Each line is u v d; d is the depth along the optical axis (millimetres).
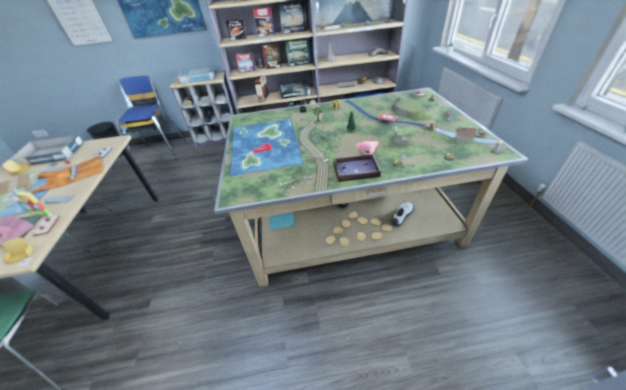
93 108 3560
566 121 2075
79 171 2093
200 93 3612
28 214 1762
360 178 1545
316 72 3389
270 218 2307
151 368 1705
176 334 1853
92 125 3584
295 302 1965
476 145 1725
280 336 1794
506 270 2036
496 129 2771
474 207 1943
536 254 2120
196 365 1699
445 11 3249
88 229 2695
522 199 2578
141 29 3090
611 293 1851
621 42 1699
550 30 2113
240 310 1949
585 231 2026
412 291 1964
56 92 3369
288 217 2299
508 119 2604
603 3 1730
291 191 1513
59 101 3439
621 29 1706
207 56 3391
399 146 1773
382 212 2267
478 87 2849
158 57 3309
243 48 3388
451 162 1609
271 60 3346
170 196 2997
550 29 2112
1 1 2760
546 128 2243
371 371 1607
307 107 2353
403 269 2105
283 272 2162
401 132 1915
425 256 2179
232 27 3064
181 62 3385
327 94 3601
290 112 2301
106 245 2516
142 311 1998
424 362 1623
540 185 2325
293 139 1942
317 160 1726
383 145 1804
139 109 3418
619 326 1694
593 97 1900
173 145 3872
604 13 1734
